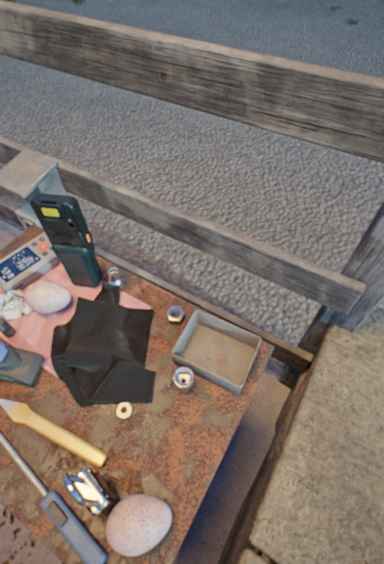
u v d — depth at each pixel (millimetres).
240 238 743
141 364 538
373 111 423
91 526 415
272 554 554
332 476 619
